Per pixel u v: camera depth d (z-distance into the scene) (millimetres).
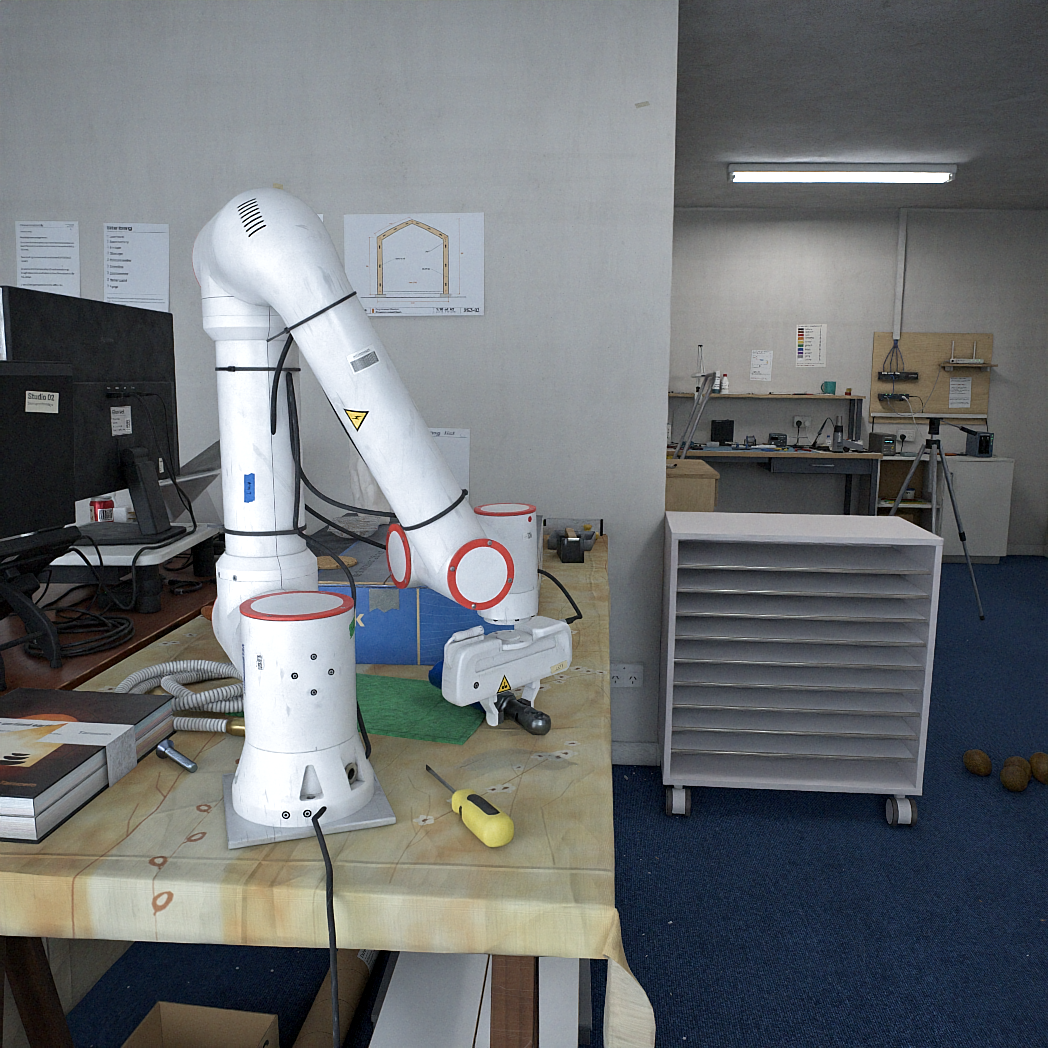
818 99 3832
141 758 1079
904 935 1977
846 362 6367
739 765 2600
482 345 2719
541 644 1211
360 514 1997
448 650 1117
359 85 2629
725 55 3329
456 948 796
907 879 2205
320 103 2646
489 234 2667
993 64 3350
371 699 1289
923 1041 1648
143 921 820
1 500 1361
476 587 990
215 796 989
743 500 6572
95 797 979
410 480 947
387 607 1444
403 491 953
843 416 6425
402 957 1492
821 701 2526
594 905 787
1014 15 2892
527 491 2776
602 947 779
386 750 1121
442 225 2672
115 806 961
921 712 2420
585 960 1820
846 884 2184
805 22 3003
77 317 1706
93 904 822
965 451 6307
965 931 1989
